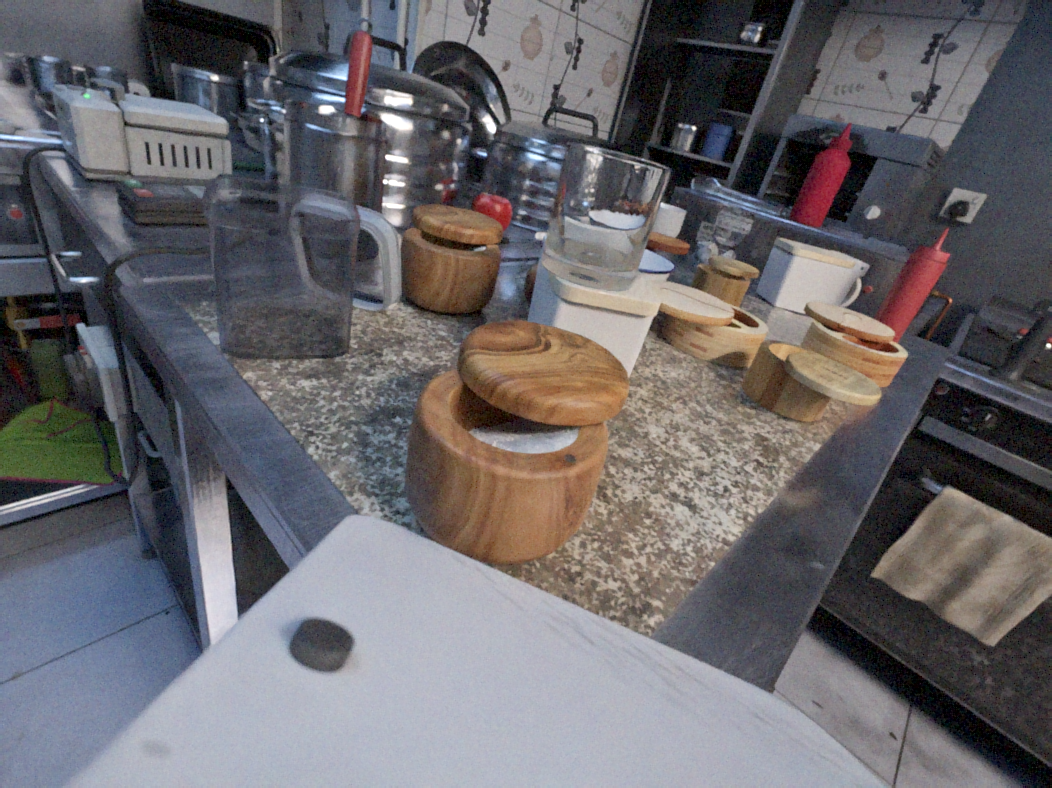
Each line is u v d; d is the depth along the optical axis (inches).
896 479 45.15
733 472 16.44
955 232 65.61
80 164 27.76
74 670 38.67
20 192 32.70
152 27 49.49
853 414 23.24
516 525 9.78
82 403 28.07
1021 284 62.49
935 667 46.23
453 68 50.15
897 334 34.17
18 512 41.43
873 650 57.56
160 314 17.38
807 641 56.60
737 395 21.88
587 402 10.90
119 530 49.77
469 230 22.18
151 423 27.94
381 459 13.22
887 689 53.41
